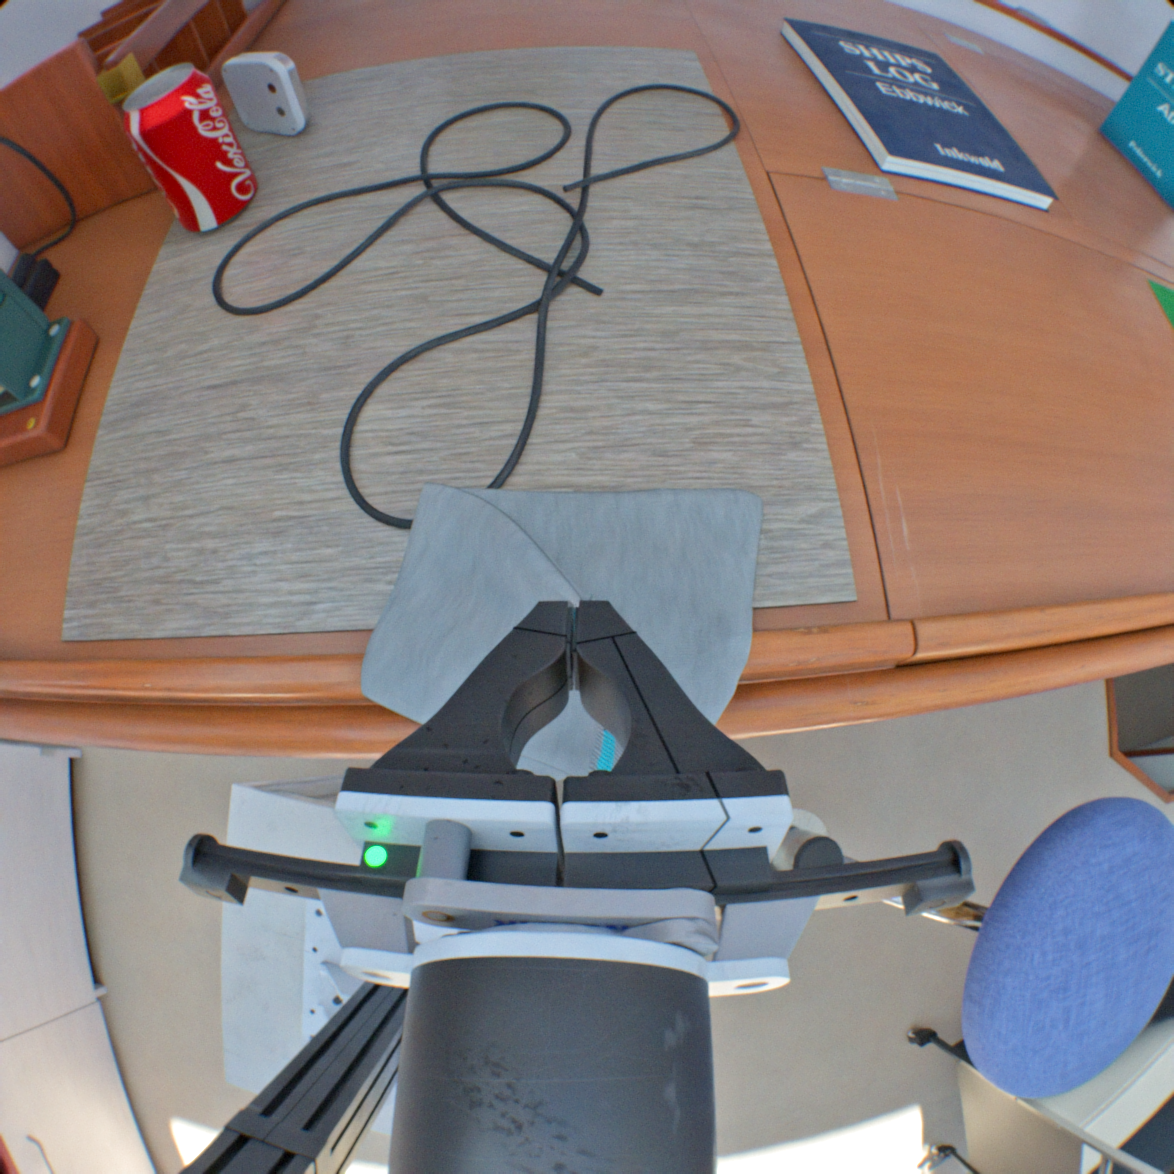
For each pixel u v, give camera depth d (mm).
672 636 237
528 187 325
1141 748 1451
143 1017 872
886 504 284
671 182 335
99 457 278
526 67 373
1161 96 318
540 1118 62
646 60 381
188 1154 774
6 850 708
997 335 319
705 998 89
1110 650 270
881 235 336
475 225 320
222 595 261
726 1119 881
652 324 303
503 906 92
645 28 405
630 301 307
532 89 363
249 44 407
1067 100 461
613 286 309
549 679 153
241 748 250
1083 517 289
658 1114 65
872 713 262
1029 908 468
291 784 693
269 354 295
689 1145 64
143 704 250
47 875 804
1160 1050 437
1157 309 350
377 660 229
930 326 317
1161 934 419
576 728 223
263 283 309
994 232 349
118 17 290
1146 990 401
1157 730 1482
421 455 280
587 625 161
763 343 302
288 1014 522
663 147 345
